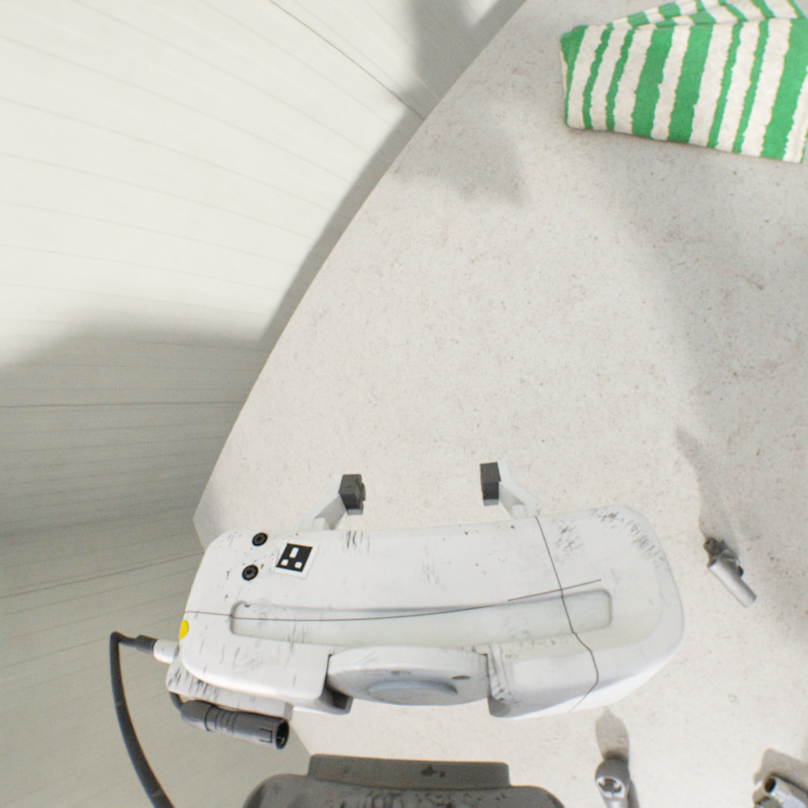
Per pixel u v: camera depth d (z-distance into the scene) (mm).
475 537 139
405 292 439
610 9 251
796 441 197
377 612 120
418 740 433
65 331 658
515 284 353
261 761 958
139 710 854
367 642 110
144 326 806
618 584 107
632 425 287
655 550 111
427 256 418
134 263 671
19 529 942
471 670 90
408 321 437
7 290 499
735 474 229
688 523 252
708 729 211
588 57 240
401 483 446
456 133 386
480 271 377
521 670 84
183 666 112
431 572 128
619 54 227
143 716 848
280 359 603
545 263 333
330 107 658
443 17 580
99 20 302
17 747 532
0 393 620
